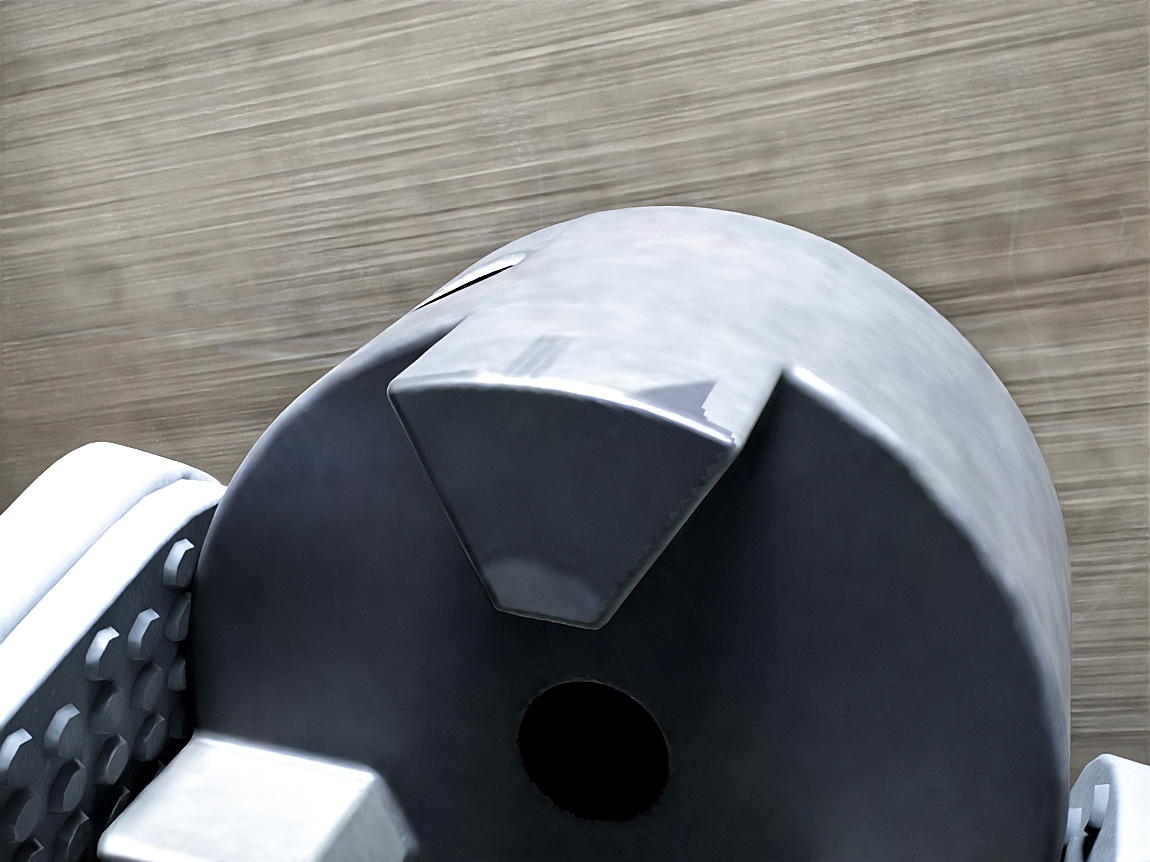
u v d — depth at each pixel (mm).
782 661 90
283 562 97
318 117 114
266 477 95
